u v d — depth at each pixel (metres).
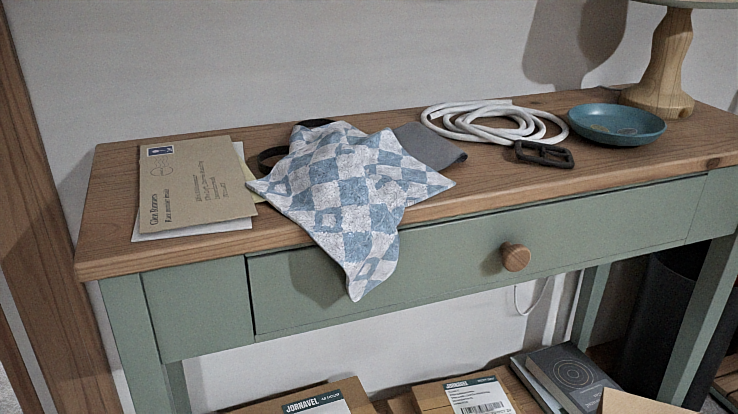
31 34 0.653
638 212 0.709
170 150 0.676
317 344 1.035
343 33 0.779
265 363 1.014
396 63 0.827
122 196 0.586
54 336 0.824
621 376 1.238
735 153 0.702
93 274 0.486
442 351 1.162
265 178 0.605
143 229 0.515
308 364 1.051
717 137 0.742
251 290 0.565
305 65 0.782
